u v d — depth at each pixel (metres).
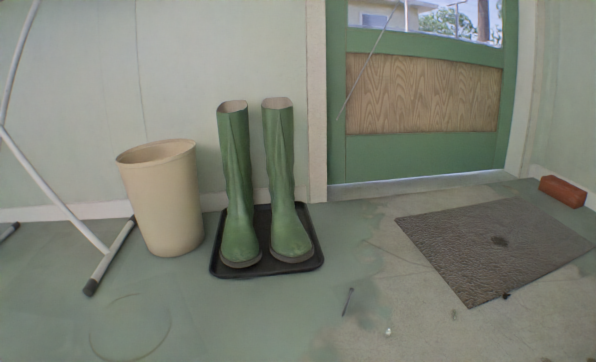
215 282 0.601
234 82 0.793
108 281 0.558
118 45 0.670
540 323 0.419
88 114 0.720
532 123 1.038
